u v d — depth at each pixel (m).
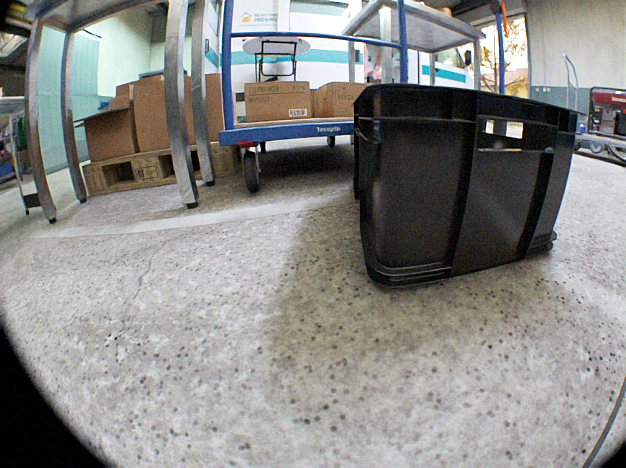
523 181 0.209
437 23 0.981
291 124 0.525
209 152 0.604
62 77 0.230
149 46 3.562
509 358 0.118
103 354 0.064
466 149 0.192
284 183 0.652
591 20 1.878
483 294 0.207
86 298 0.110
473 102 0.173
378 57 4.395
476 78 1.212
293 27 2.394
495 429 0.058
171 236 0.317
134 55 2.972
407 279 0.233
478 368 0.119
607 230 0.252
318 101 0.803
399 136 0.185
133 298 0.156
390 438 0.073
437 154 0.191
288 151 1.269
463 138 0.188
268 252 0.307
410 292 0.228
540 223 0.233
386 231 0.218
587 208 0.364
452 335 0.161
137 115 0.530
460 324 0.172
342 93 0.624
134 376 0.067
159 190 0.569
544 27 3.027
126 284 0.172
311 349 0.156
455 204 0.208
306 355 0.149
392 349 0.155
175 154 0.397
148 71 3.778
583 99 2.698
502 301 0.189
